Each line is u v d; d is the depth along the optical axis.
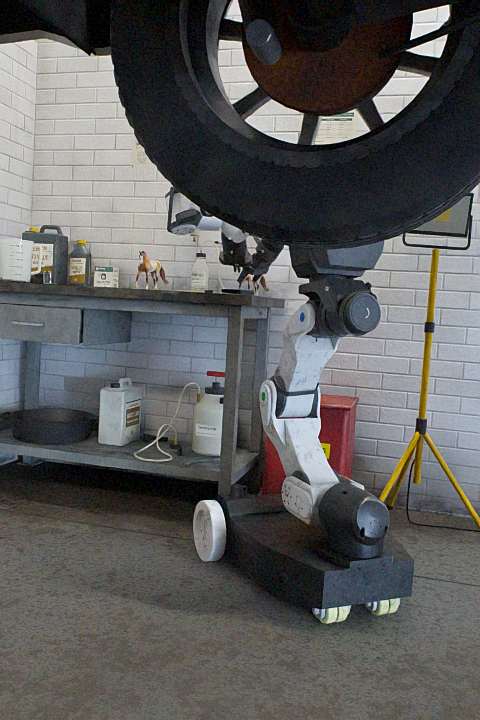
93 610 1.787
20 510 2.574
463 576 2.180
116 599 1.862
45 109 3.244
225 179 0.857
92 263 3.228
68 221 3.248
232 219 0.875
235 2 2.959
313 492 1.909
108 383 3.245
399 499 2.902
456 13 0.819
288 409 2.177
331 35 0.836
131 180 3.146
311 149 0.875
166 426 3.177
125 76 0.890
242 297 2.406
